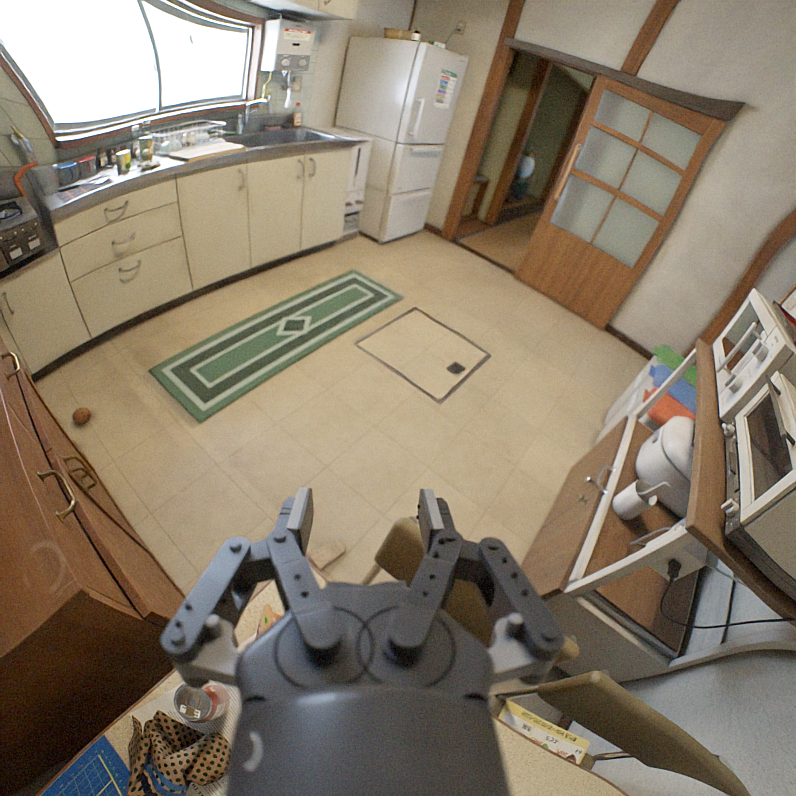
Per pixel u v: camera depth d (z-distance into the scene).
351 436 1.678
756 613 0.590
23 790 0.450
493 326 2.505
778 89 1.278
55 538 0.344
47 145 1.122
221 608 0.120
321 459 1.571
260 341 1.953
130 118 1.400
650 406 1.271
